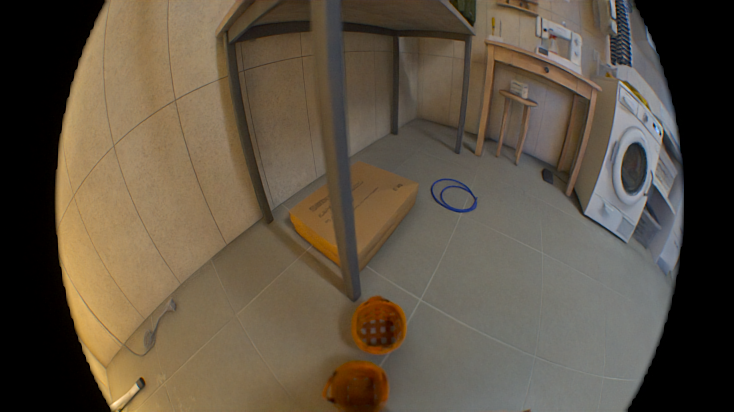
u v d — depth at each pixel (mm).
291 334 509
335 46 263
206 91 512
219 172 662
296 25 659
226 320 507
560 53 834
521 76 1188
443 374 411
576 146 1047
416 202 964
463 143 1521
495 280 609
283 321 538
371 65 1221
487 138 1643
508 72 1251
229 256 719
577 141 1024
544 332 414
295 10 492
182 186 530
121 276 280
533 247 691
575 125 991
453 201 960
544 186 1046
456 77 1581
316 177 1147
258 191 783
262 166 836
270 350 462
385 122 1574
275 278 659
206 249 674
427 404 356
